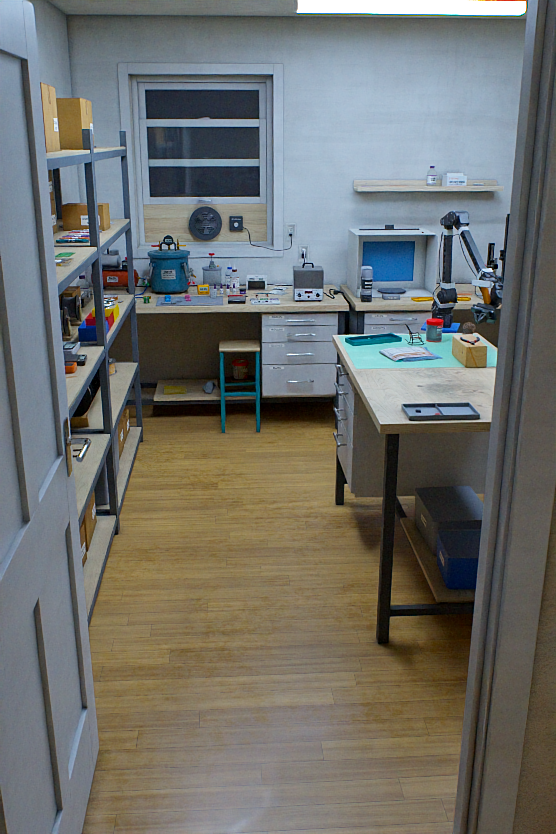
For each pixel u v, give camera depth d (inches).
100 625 120.44
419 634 118.32
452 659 112.64
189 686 107.09
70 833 78.39
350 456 139.10
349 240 206.90
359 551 142.04
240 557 140.00
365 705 103.51
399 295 195.70
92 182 127.78
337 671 110.12
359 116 202.85
